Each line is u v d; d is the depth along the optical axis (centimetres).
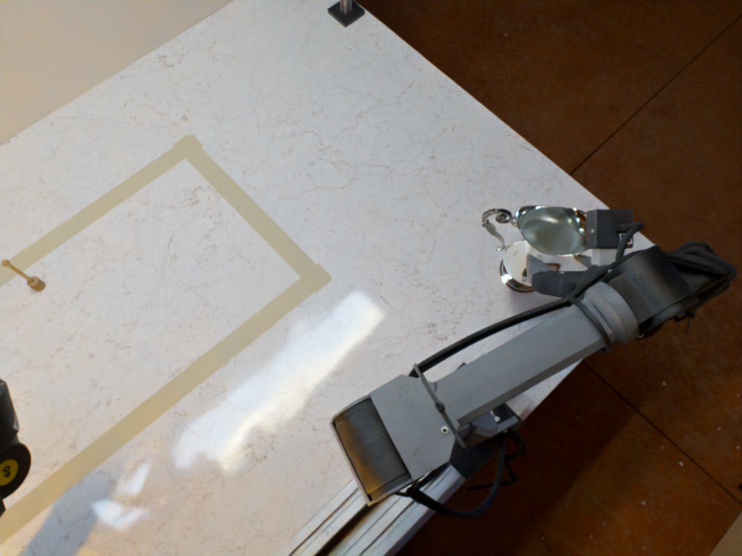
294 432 89.7
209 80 116.7
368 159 109.5
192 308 97.6
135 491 86.2
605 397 162.1
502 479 153.4
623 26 216.4
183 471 87.4
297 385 92.5
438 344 95.3
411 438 46.5
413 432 46.6
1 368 93.4
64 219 104.1
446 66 208.6
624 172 191.2
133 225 103.7
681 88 205.1
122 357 94.2
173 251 101.7
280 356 94.4
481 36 214.2
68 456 88.1
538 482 153.2
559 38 214.0
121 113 113.4
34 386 92.3
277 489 86.4
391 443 47.4
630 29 215.9
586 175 190.7
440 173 108.4
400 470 46.5
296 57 119.2
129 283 99.3
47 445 88.8
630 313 46.0
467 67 208.4
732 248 180.5
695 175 190.9
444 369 93.7
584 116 200.1
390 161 109.4
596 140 196.2
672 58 210.4
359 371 93.5
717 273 49.6
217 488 86.4
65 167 108.4
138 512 85.1
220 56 119.2
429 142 111.1
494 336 95.9
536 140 196.1
